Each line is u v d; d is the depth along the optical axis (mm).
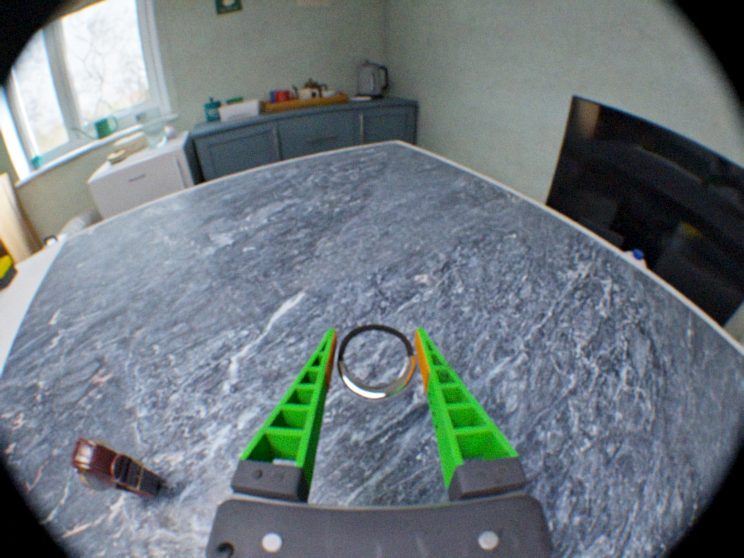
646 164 527
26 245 966
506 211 498
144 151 1051
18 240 895
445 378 151
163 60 1061
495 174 1290
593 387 223
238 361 264
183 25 998
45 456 145
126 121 1234
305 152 1406
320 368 152
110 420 196
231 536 59
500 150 1206
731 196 325
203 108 1344
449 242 417
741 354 200
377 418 221
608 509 134
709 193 381
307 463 98
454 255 392
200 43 1110
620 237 573
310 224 464
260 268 377
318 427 125
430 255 392
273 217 488
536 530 58
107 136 1127
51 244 881
